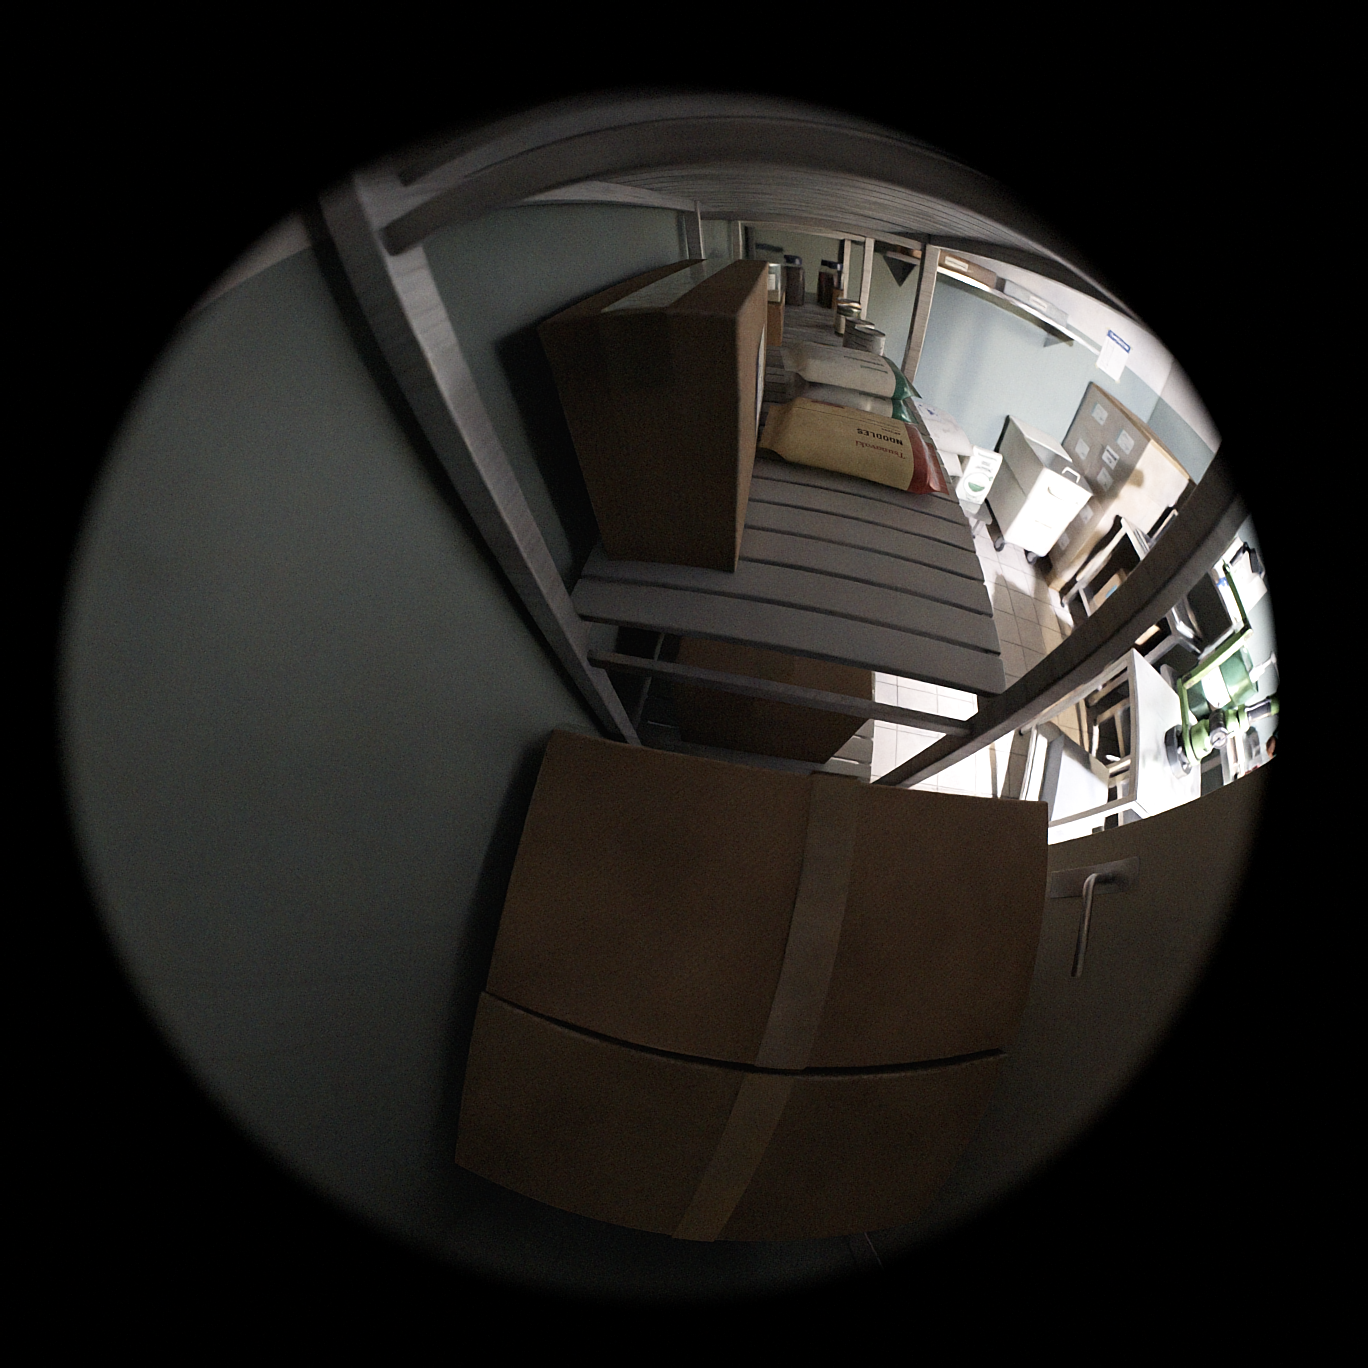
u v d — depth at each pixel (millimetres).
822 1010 266
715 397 234
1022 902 267
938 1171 128
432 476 214
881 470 424
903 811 333
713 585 406
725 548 378
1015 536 1550
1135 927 172
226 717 109
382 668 216
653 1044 269
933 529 420
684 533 372
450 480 231
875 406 502
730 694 558
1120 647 153
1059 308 541
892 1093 208
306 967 144
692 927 315
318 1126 86
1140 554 817
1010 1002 221
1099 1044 125
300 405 102
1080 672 195
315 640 161
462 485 215
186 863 77
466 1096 239
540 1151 208
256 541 109
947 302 945
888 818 333
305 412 107
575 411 263
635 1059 262
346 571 171
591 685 478
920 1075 211
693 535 372
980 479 1507
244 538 102
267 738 135
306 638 154
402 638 229
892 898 301
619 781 378
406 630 231
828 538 423
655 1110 235
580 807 371
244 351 53
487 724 348
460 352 146
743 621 384
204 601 88
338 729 186
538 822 368
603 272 289
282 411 93
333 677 178
